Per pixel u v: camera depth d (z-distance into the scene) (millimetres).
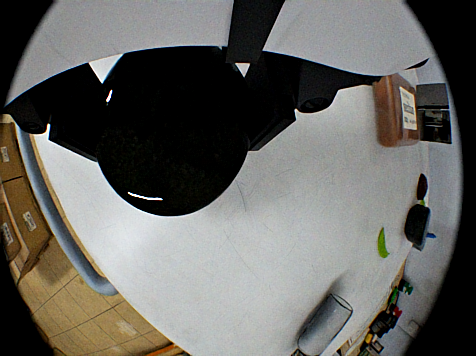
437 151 237
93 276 123
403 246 232
